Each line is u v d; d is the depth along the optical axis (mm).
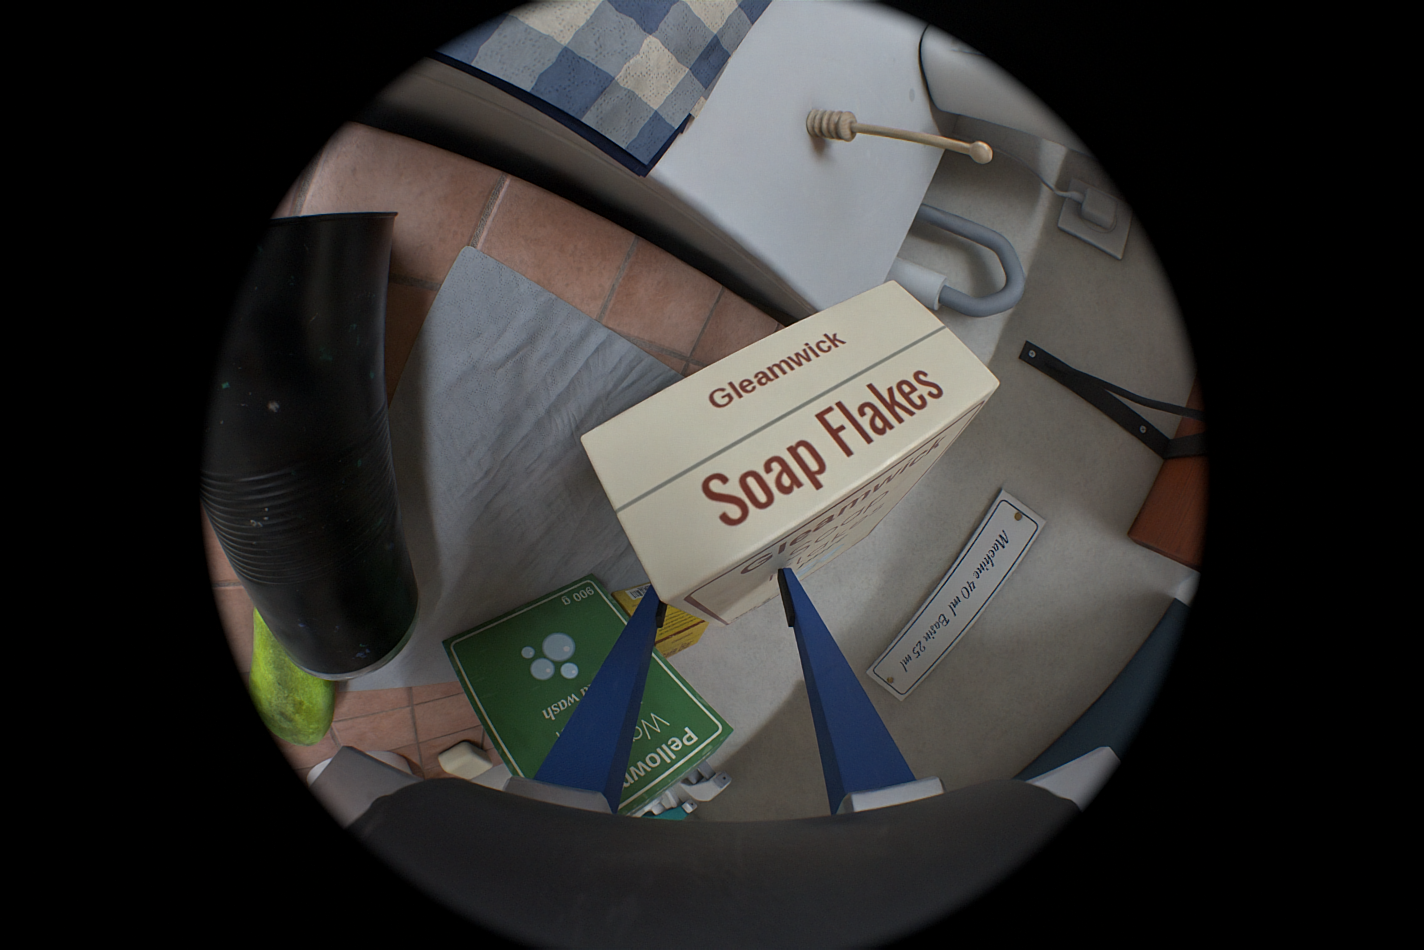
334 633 119
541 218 186
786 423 115
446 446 222
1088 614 276
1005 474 344
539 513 312
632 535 107
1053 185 269
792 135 178
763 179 188
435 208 142
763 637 517
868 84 181
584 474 325
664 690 316
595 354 268
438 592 272
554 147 140
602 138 121
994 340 345
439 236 153
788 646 494
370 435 118
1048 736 282
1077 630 282
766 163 182
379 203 120
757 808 511
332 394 91
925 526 397
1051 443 312
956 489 377
